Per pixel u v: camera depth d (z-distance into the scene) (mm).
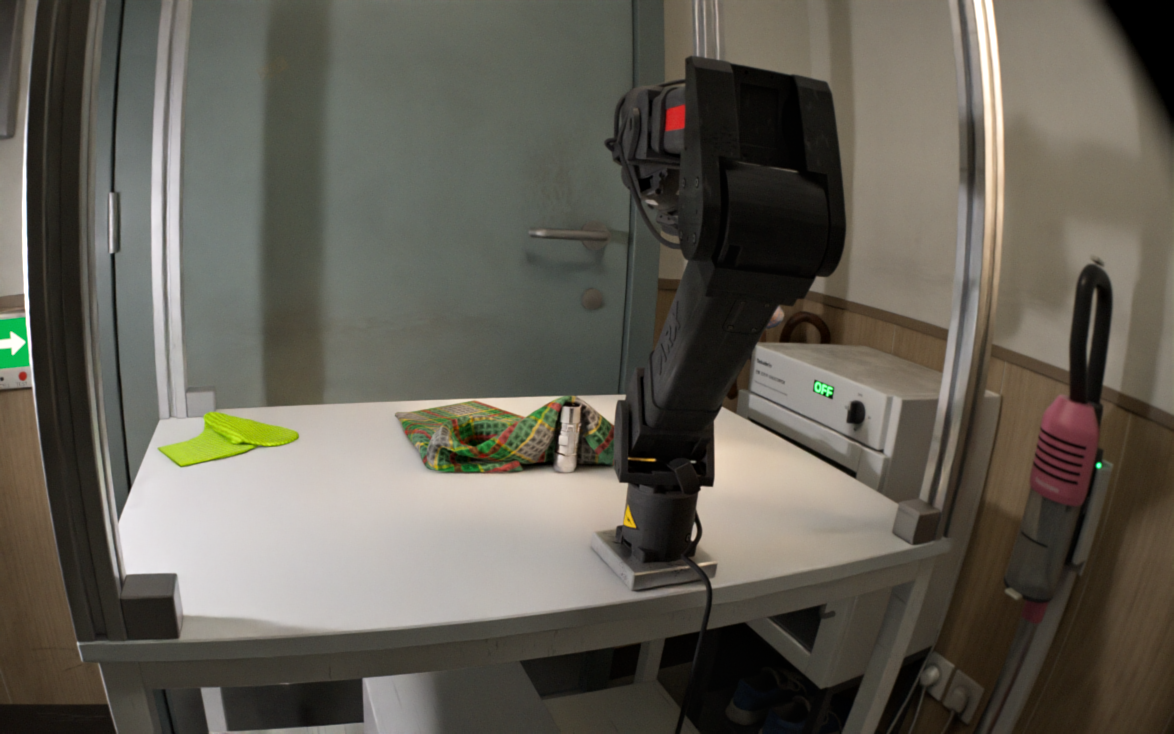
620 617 575
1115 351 743
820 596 643
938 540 661
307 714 1498
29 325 407
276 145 1140
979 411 619
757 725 1357
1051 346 884
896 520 675
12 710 1346
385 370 1314
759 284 376
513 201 1275
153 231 913
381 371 1312
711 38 985
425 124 1192
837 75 1288
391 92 1159
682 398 519
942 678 1134
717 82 342
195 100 1078
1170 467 636
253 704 1457
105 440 472
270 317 1231
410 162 1208
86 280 417
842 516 726
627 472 588
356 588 583
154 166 885
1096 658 768
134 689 511
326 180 1182
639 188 636
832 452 1050
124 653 490
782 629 1184
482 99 1201
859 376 1038
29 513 1241
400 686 994
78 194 390
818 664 1078
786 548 656
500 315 1337
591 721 1236
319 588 580
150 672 510
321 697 1493
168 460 843
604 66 1231
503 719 929
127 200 1102
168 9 814
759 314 413
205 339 1213
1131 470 721
